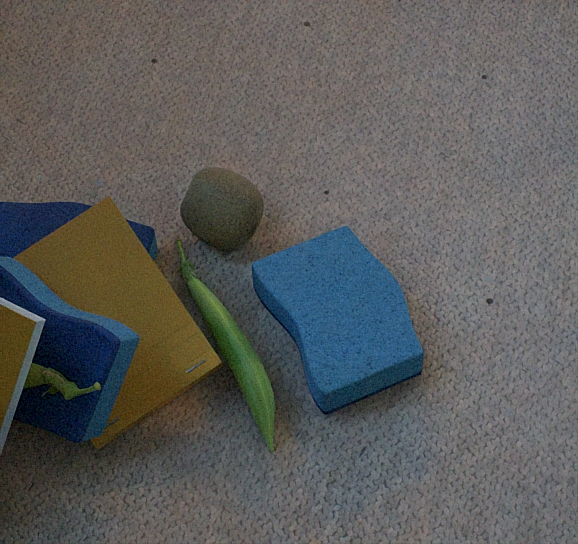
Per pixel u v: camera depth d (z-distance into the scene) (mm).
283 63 929
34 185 877
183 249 847
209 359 774
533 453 767
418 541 740
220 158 886
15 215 831
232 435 777
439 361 800
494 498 752
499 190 867
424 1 958
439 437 773
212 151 889
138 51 938
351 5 958
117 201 869
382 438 774
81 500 757
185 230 855
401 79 920
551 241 845
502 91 912
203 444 774
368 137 893
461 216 857
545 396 786
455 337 809
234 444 774
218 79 923
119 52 938
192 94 916
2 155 891
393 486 758
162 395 770
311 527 745
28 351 707
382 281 799
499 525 744
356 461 766
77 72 929
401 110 905
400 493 755
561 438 771
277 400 788
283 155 886
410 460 766
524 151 884
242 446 773
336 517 748
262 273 804
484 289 827
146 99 914
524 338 808
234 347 775
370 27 946
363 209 861
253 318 819
